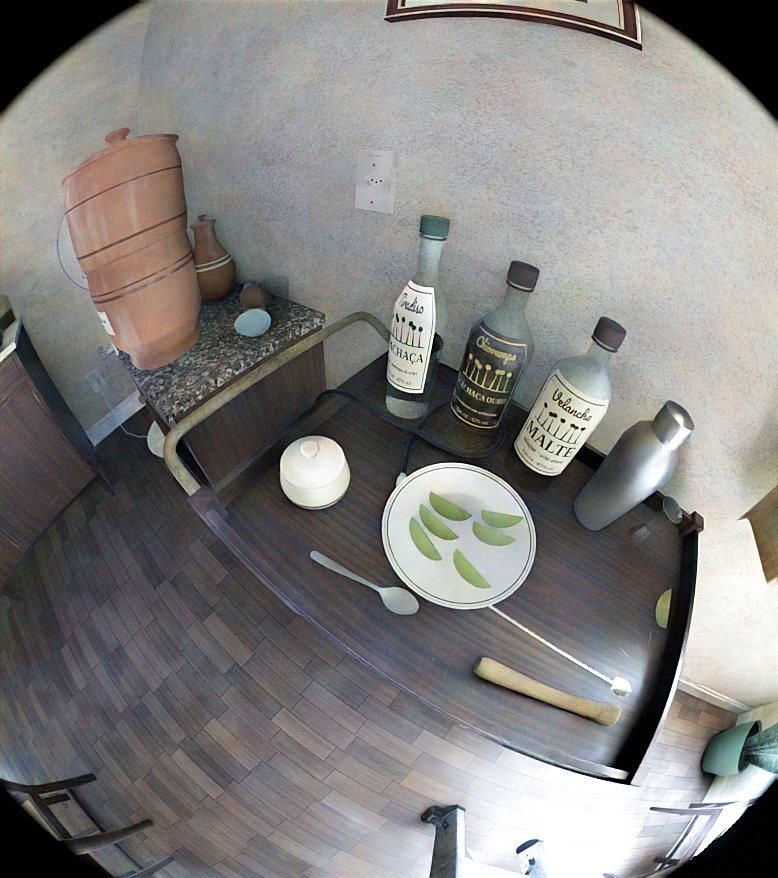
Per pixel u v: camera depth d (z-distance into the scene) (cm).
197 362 55.1
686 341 28.8
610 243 28.7
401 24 15.1
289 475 34.0
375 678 82.0
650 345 33.3
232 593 94.6
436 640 29.9
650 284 28.3
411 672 27.6
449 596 31.8
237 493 38.8
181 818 33.8
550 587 33.8
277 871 26.5
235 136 45.7
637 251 26.8
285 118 38.1
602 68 9.8
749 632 35.0
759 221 9.8
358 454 44.9
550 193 29.2
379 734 69.9
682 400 33.7
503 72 18.0
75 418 106.4
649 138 14.5
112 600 82.6
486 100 23.0
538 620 31.2
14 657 45.1
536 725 23.0
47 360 83.4
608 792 43.7
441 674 27.5
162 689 67.4
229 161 52.4
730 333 22.7
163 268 40.2
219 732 62.8
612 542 37.8
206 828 34.2
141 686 65.6
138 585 89.2
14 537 61.8
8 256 39.8
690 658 56.8
